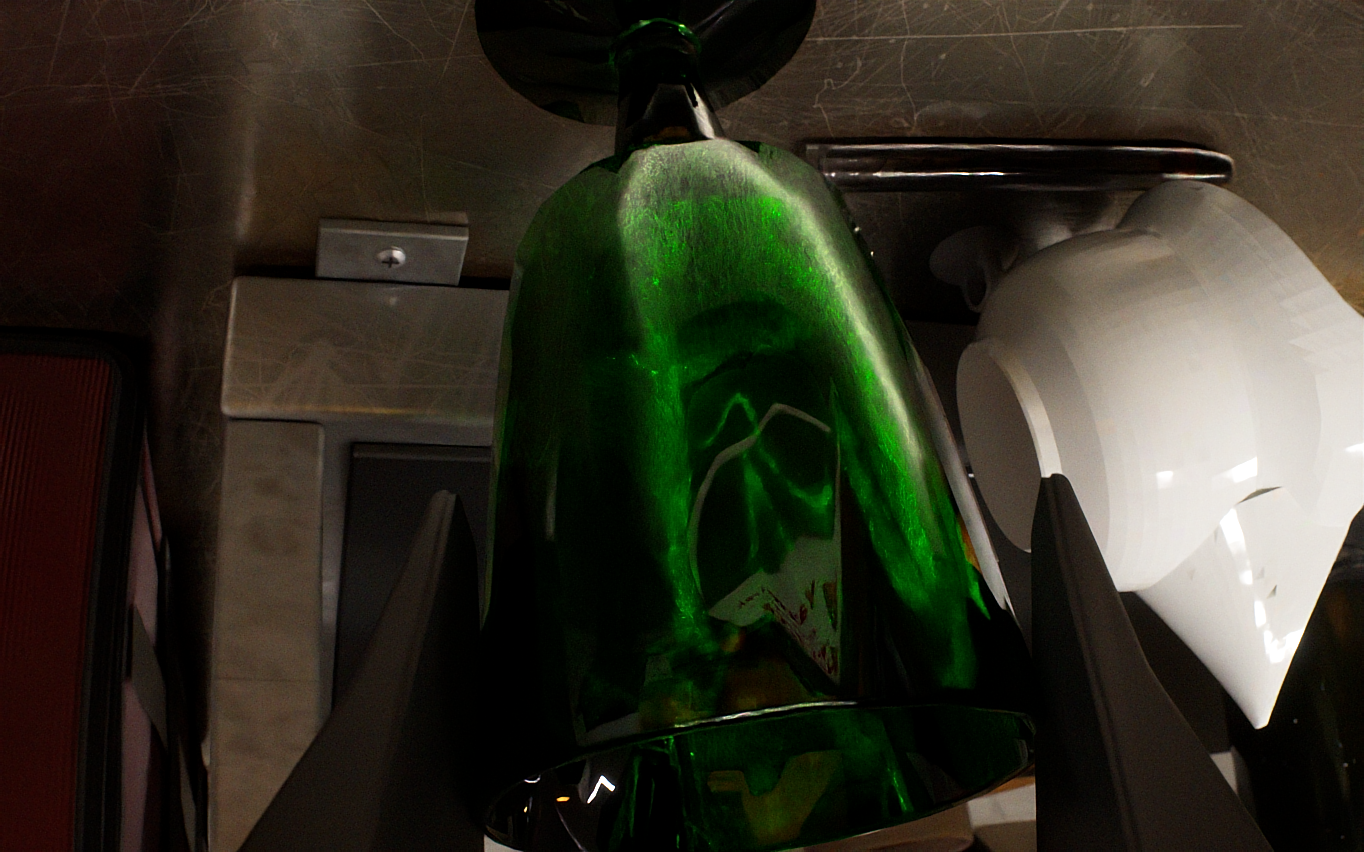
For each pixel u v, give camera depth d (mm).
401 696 128
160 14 213
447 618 141
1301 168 294
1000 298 269
